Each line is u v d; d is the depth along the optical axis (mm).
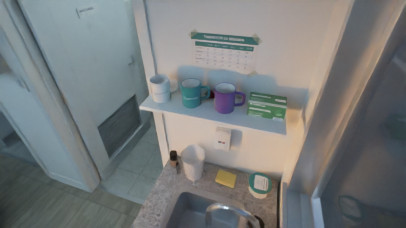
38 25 1240
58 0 1322
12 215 1816
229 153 1067
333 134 644
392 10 440
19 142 2548
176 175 1084
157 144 2448
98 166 1929
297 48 686
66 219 1773
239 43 740
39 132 1663
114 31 1811
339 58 523
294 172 783
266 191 933
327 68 567
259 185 959
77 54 1516
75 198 1927
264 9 656
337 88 565
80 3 1466
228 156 1082
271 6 645
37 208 1860
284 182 871
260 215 906
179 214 1017
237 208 675
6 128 2420
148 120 2606
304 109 763
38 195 1963
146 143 2467
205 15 727
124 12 1882
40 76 1346
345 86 555
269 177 1065
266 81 786
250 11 673
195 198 1012
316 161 721
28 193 1983
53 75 1409
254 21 685
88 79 1647
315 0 600
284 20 654
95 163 1917
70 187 2021
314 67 701
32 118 1573
